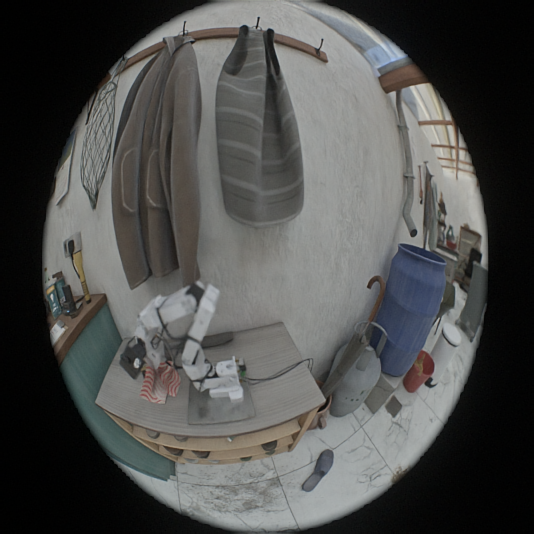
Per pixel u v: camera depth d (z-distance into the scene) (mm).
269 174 335
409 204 562
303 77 306
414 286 398
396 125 468
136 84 106
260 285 478
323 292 568
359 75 322
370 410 544
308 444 489
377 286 715
